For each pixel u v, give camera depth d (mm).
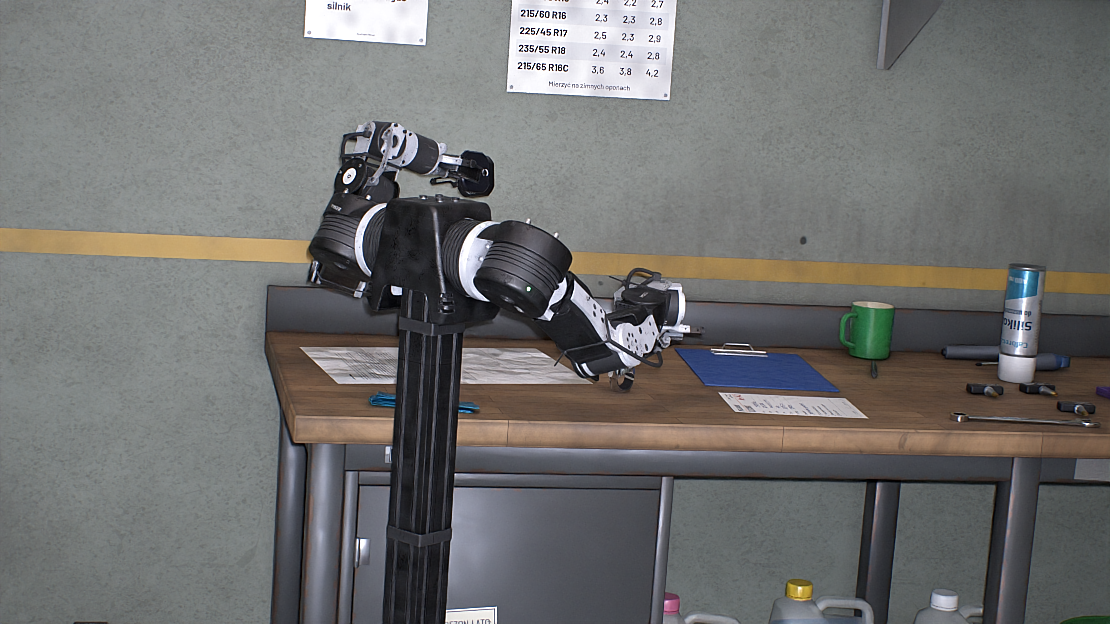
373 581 2920
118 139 3362
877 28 3601
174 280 3422
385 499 2902
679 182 3575
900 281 3693
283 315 3447
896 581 3798
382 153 2957
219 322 3450
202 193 3406
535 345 3494
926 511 3786
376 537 2909
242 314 3456
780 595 3754
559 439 2893
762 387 3245
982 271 3723
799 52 3578
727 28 3544
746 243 3620
